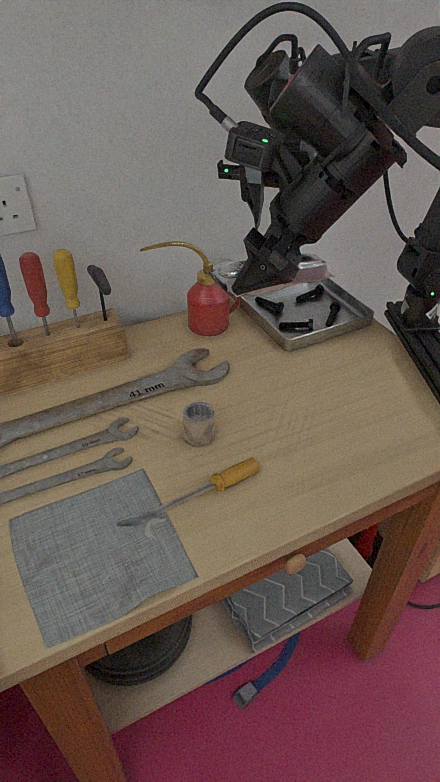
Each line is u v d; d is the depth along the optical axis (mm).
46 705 675
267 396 856
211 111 489
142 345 960
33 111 751
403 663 1313
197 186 937
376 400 850
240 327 1005
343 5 868
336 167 465
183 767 1147
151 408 833
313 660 1317
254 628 1098
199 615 1176
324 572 1198
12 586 606
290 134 638
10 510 685
